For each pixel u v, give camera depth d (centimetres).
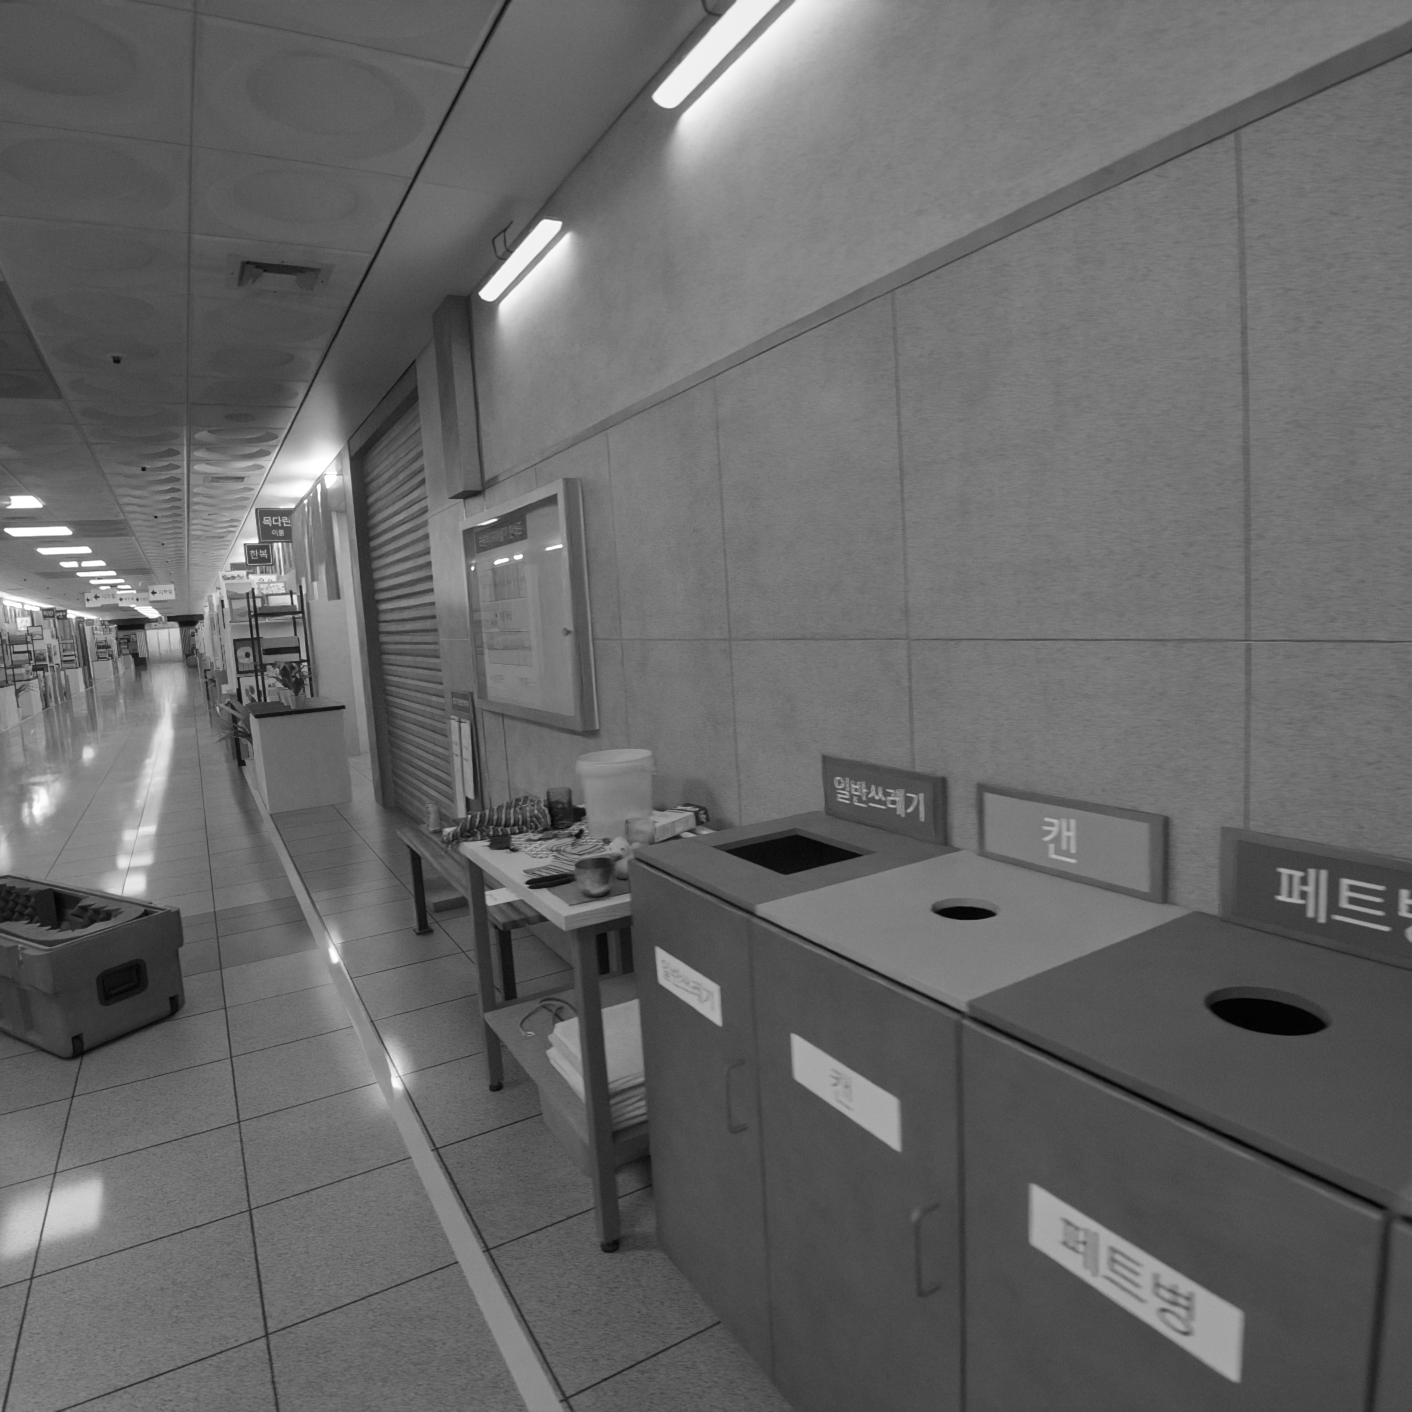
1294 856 106.1
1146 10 111.2
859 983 112.1
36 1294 176.5
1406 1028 84.1
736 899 139.0
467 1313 168.5
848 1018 114.8
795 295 180.7
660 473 236.7
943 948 113.1
